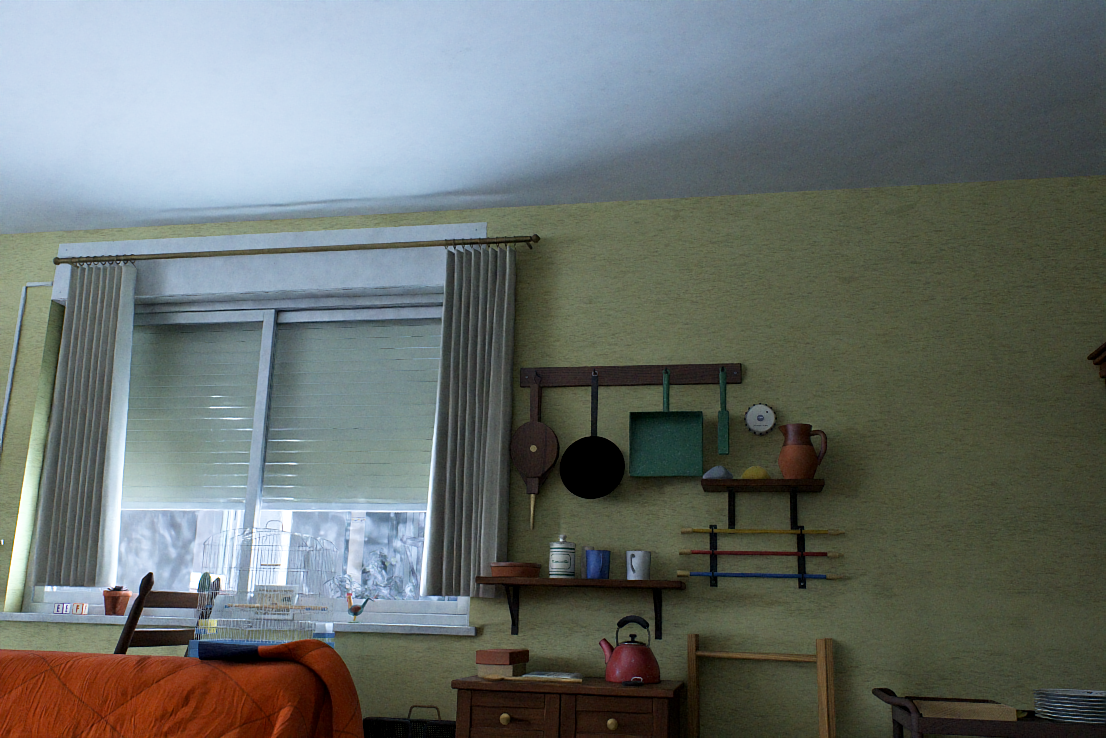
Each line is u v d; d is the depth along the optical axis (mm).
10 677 1442
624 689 2793
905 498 3174
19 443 3858
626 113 2974
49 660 1454
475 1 2448
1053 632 3002
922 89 2795
